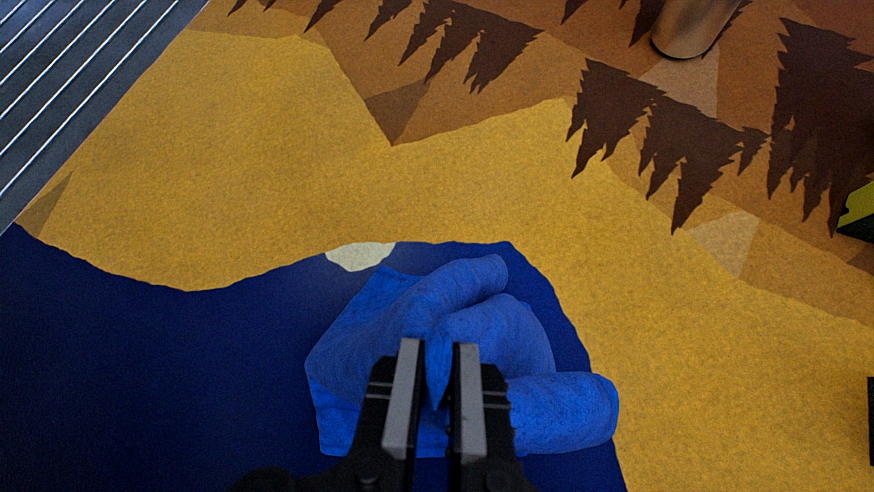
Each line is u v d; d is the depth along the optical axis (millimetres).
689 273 388
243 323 426
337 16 553
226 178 488
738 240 394
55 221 497
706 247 395
